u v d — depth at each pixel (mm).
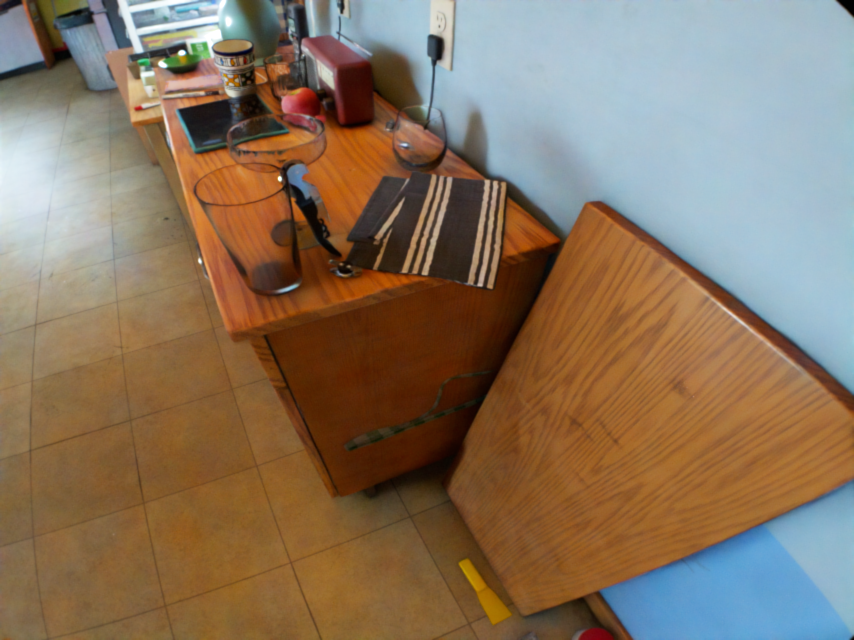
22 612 957
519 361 745
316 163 756
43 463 1244
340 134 831
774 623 507
